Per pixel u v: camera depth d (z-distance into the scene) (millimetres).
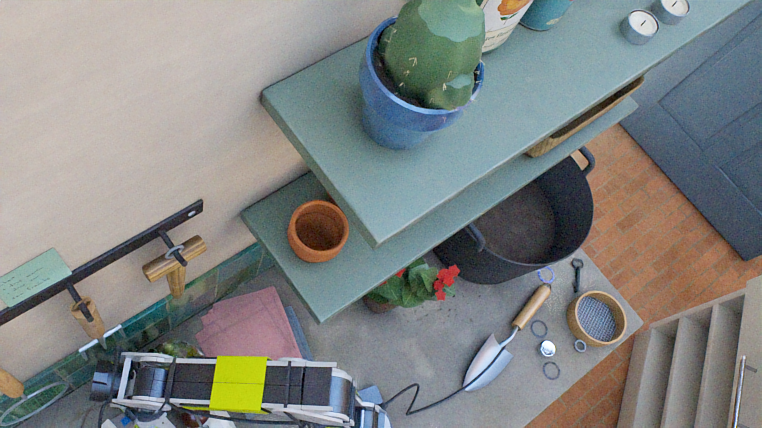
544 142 986
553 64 728
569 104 711
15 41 401
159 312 1087
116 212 690
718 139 2411
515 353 1339
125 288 910
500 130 683
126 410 992
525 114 696
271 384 830
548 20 724
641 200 2610
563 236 1317
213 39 531
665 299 2462
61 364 1000
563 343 1364
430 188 645
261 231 925
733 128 2342
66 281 749
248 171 824
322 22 619
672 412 1982
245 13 528
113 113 532
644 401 2150
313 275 914
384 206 629
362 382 1267
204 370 874
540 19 723
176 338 1242
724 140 2385
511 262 1188
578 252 1450
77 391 1179
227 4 503
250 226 932
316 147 641
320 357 1272
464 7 515
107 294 885
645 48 759
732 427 1603
